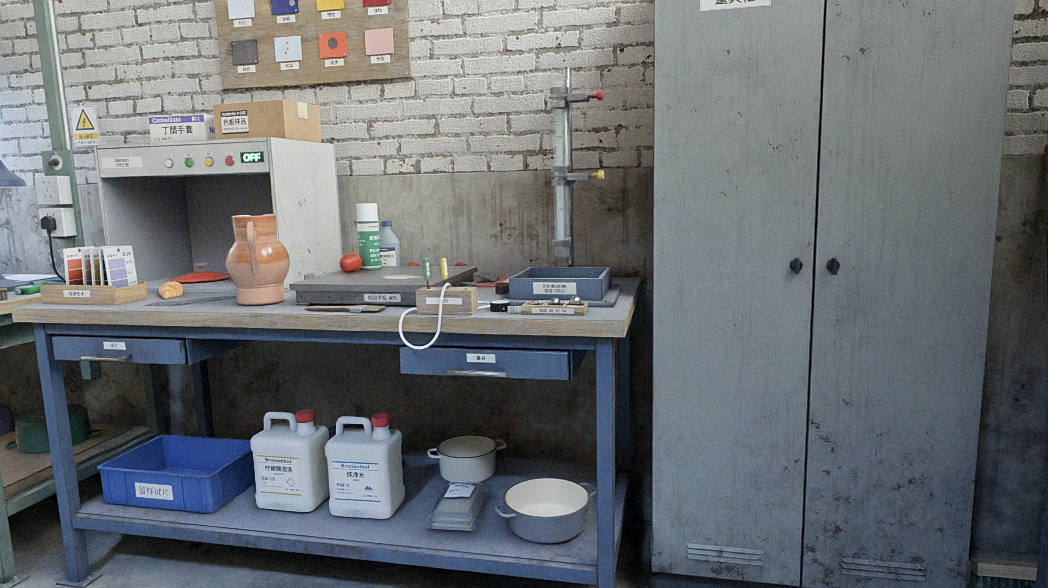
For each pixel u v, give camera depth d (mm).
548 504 1934
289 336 1708
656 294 1726
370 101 2279
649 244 2141
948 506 1647
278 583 1978
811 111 1578
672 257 1702
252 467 2130
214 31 2368
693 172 1659
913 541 1679
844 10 1530
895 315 1606
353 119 2303
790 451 1712
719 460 1757
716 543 1794
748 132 1616
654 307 1732
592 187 2154
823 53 1560
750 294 1674
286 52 2297
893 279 1595
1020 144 1872
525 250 2236
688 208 1675
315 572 2031
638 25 2049
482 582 1957
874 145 1559
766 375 1696
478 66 2178
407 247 2329
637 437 2250
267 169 1944
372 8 2210
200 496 1941
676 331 1729
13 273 2732
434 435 2419
